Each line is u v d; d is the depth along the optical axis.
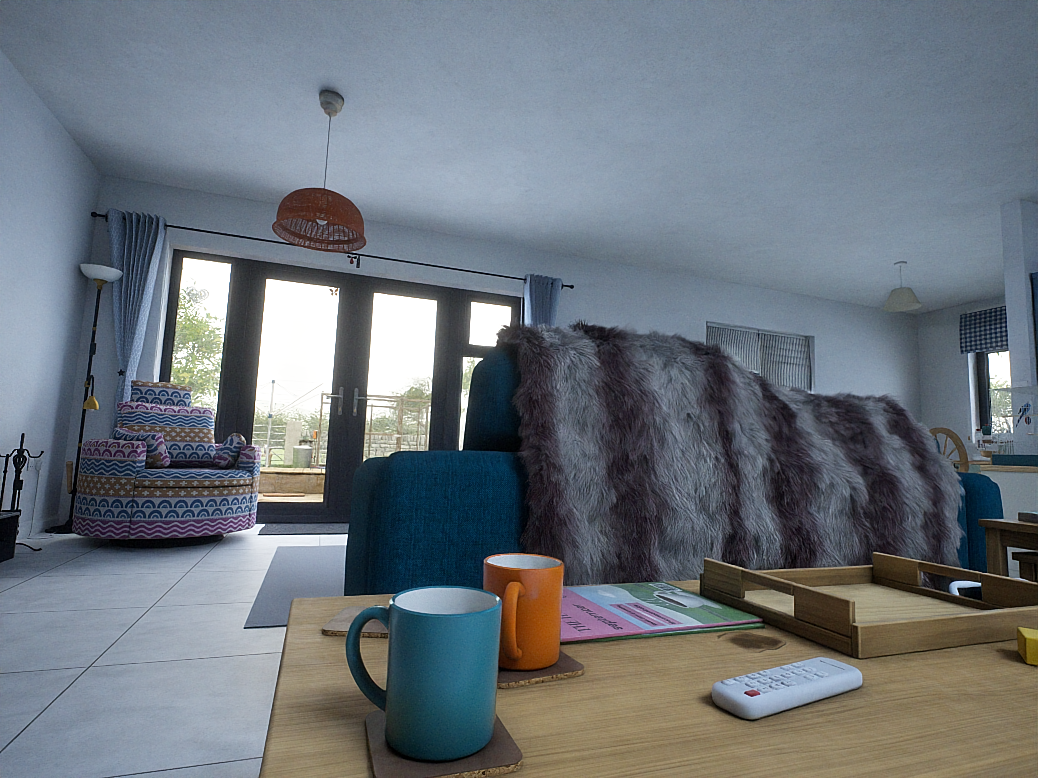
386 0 2.379
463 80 2.873
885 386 6.580
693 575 1.196
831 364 6.320
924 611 0.797
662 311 5.608
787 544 1.276
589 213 4.388
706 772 0.377
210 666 1.550
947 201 3.958
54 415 3.633
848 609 0.625
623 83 2.847
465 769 0.359
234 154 3.705
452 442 4.890
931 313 6.718
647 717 0.454
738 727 0.443
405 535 1.045
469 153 3.575
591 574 1.117
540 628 0.528
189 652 1.645
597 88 2.894
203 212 4.265
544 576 0.533
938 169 3.541
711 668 0.566
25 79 3.008
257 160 3.771
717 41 2.536
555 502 1.109
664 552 1.201
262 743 1.163
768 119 3.097
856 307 6.535
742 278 5.793
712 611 0.748
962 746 0.427
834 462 1.380
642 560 1.145
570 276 5.290
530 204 4.271
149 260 3.994
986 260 5.032
